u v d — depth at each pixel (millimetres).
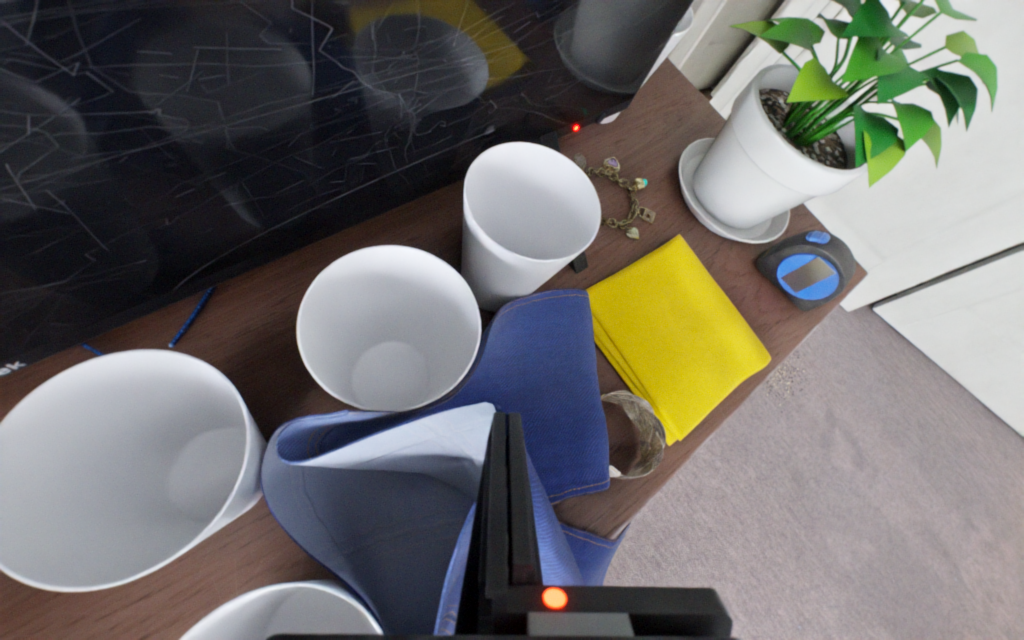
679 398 378
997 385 1612
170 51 146
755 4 1644
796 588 1235
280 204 237
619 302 401
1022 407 1605
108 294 216
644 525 1195
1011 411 1639
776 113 420
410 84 223
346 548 241
